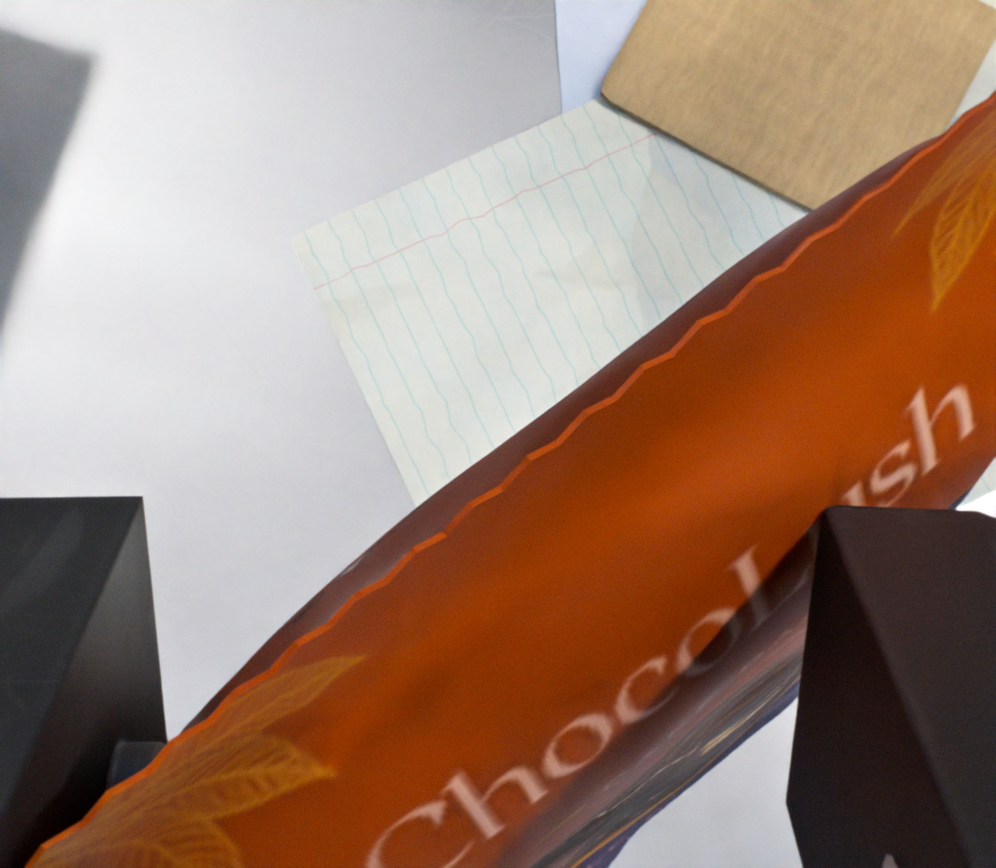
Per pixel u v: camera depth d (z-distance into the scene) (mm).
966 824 71
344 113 423
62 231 414
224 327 414
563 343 416
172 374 411
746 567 96
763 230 423
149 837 79
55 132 418
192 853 83
